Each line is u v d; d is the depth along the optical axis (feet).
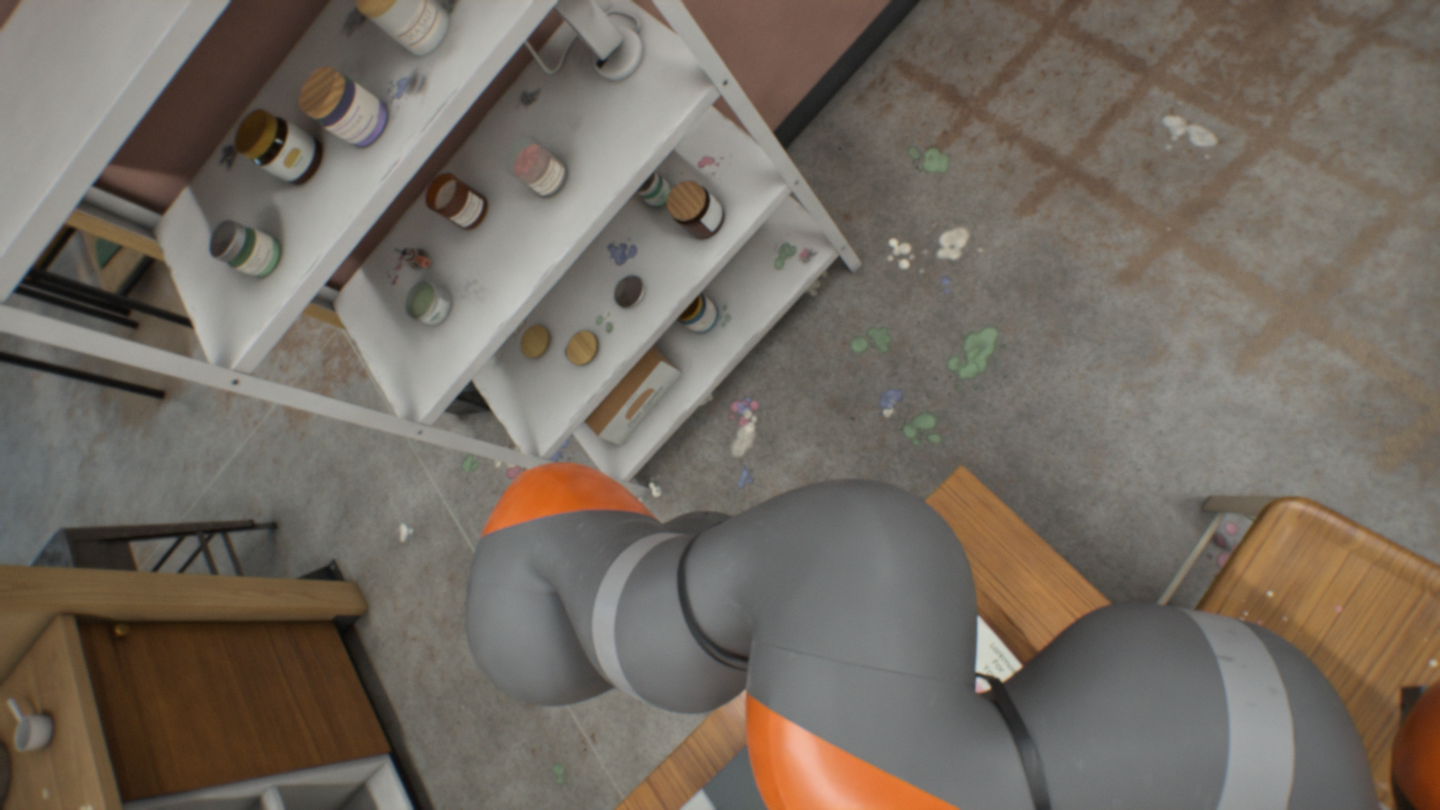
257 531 9.779
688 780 3.515
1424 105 5.516
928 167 7.068
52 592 6.050
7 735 5.958
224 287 4.061
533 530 2.417
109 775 5.429
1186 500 5.533
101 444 11.885
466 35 3.714
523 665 2.428
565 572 2.219
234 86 4.410
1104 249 6.220
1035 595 3.100
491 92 5.425
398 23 3.611
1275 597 3.450
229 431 10.558
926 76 7.318
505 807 7.256
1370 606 3.300
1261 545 3.515
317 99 3.577
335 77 3.557
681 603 1.816
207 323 4.044
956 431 6.359
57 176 2.877
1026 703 1.475
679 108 4.653
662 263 5.964
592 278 6.227
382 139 3.791
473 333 4.913
